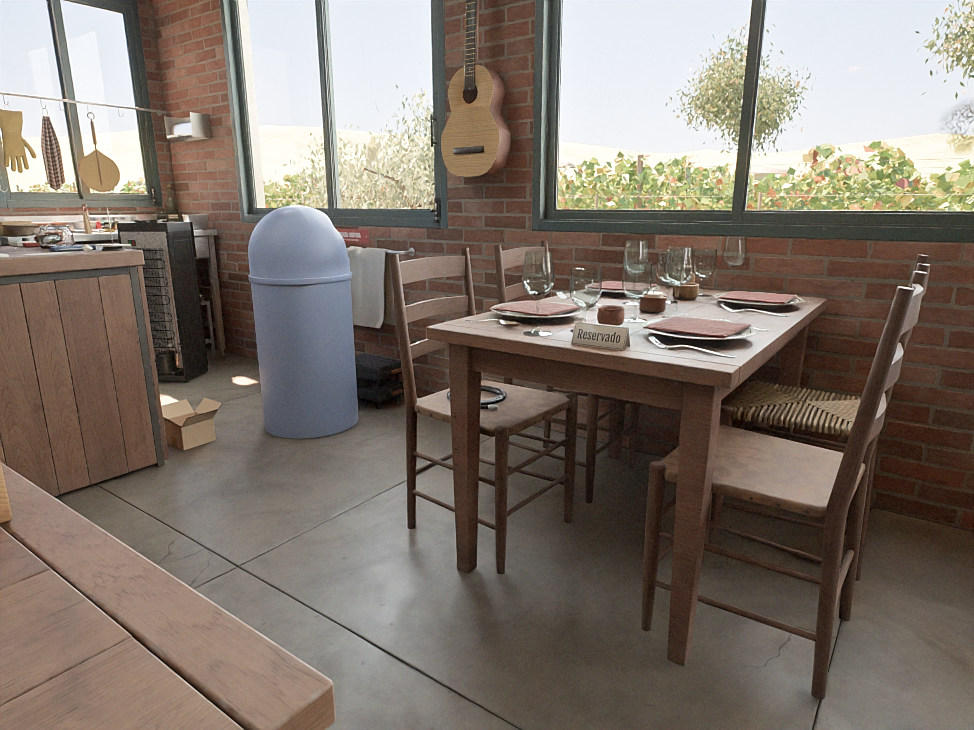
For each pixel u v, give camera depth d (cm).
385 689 140.9
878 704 136.5
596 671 146.3
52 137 382.2
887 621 163.6
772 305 190.0
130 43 419.2
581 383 149.4
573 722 131.9
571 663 148.8
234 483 244.9
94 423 236.9
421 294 333.9
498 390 208.4
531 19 264.5
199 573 185.3
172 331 372.2
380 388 329.8
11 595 52.5
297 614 166.8
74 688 42.4
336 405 294.4
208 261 434.3
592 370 146.9
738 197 230.9
